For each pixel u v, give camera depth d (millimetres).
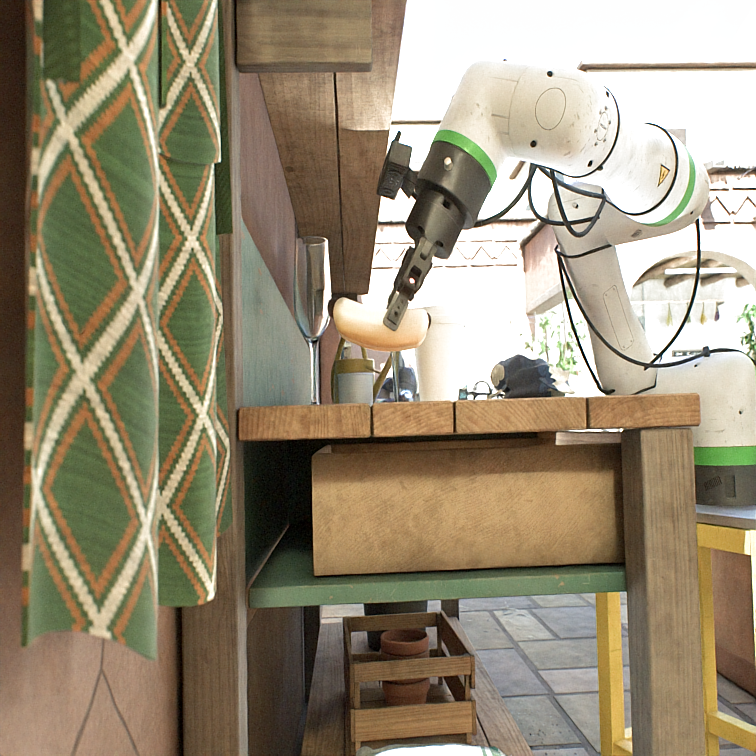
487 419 734
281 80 959
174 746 699
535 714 2242
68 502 322
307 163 1261
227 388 723
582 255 1334
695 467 1414
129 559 344
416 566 817
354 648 2112
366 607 2098
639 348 1437
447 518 821
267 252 1603
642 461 742
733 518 1215
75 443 327
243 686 742
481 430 734
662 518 738
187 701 707
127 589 342
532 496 827
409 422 730
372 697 1696
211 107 491
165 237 463
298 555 968
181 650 735
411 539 818
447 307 1044
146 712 608
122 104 353
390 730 1410
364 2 767
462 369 11401
